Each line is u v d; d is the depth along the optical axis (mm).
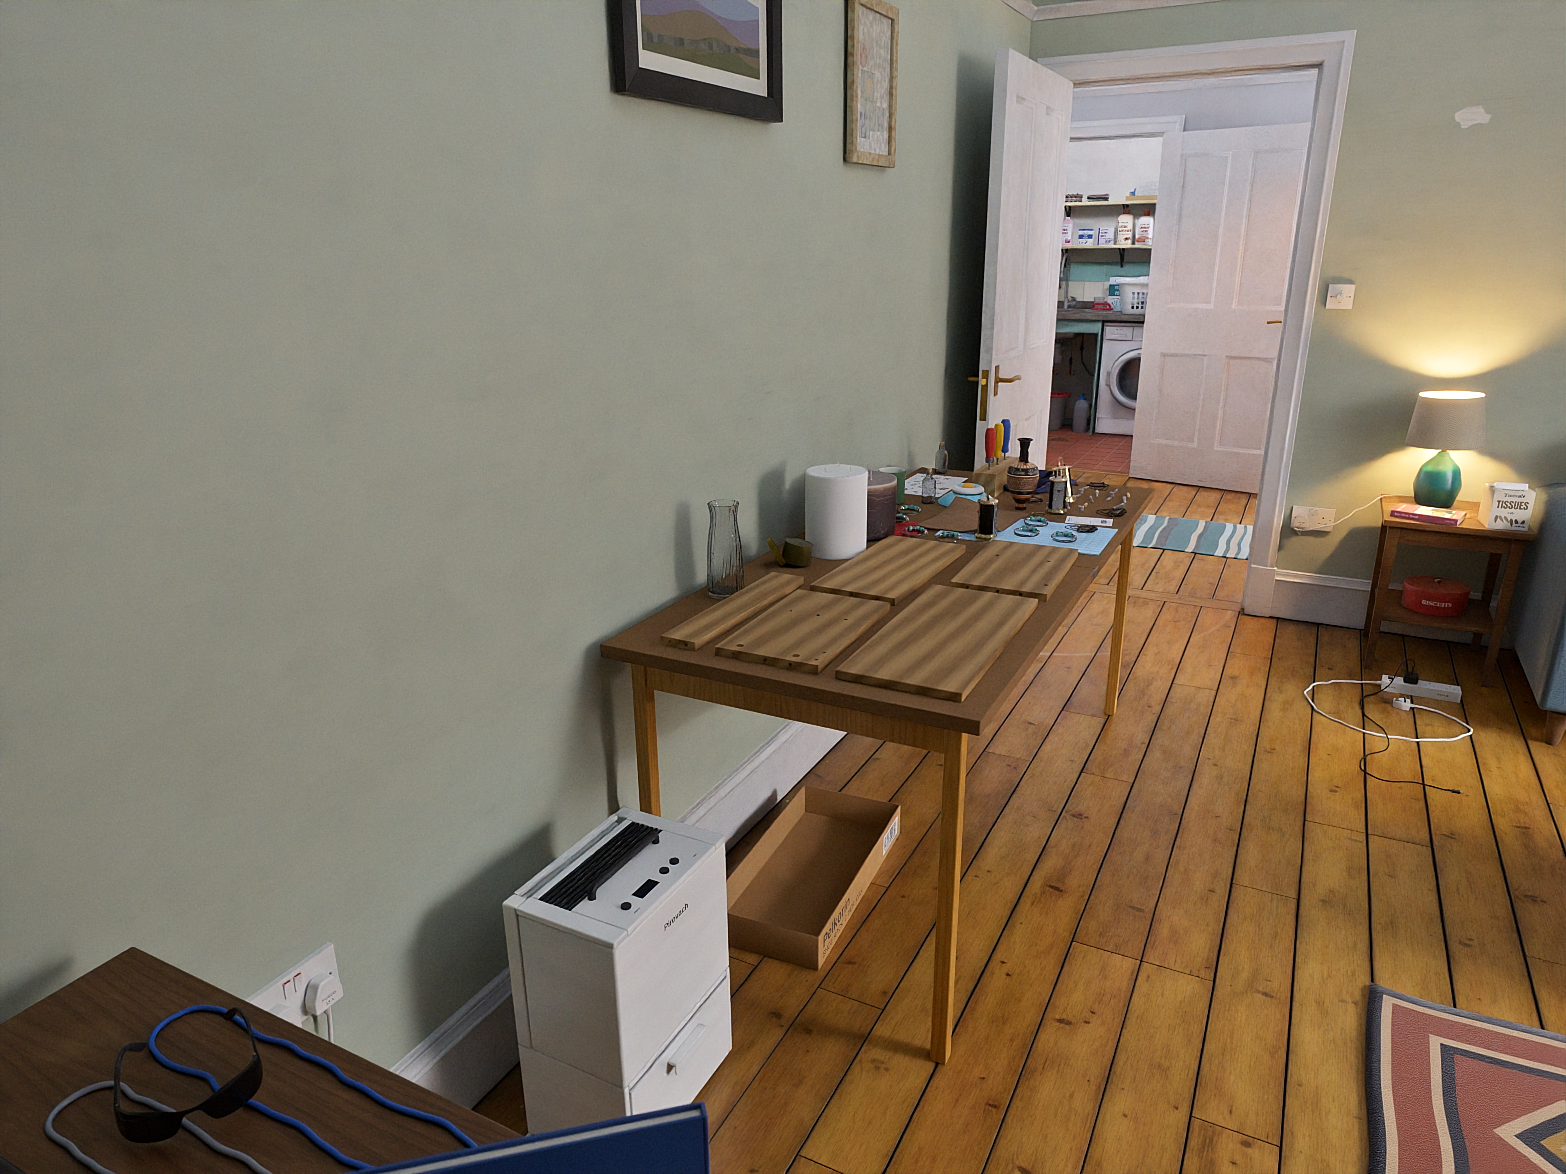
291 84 1277
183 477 1225
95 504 1140
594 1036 1614
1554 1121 1778
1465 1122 1778
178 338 1197
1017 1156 1733
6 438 1054
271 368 1308
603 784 2100
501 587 1746
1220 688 3509
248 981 1406
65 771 1152
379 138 1403
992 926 2312
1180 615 4188
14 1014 1140
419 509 1560
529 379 1735
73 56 1059
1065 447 7552
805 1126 1797
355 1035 1594
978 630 1962
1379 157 3566
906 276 3180
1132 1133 1774
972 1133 1778
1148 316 6244
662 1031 1699
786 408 2588
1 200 1020
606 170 1837
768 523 2589
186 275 1195
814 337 2672
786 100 2371
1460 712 3313
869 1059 1942
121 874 1226
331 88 1327
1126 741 3150
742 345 2350
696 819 2432
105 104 1092
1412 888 2427
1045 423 4308
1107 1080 1891
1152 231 7828
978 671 1777
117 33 1093
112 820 1207
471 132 1546
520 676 1822
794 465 2673
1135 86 5953
